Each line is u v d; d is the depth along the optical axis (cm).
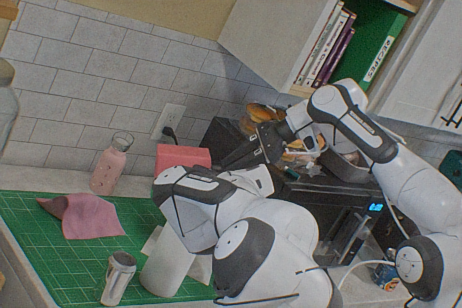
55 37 190.2
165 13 207.0
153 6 203.4
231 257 104.1
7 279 172.1
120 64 206.9
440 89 248.4
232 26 219.2
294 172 209.7
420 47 226.9
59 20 188.1
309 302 107.0
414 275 139.8
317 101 162.3
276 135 177.2
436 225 144.4
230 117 245.1
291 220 114.6
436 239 142.4
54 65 194.7
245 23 215.5
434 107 252.6
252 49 212.6
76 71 199.7
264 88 246.7
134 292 177.8
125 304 171.9
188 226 142.8
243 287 104.4
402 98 238.3
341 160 226.7
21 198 191.5
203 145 228.0
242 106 245.5
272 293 105.1
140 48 207.8
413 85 237.8
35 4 181.8
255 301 104.8
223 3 217.1
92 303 166.5
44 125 203.6
